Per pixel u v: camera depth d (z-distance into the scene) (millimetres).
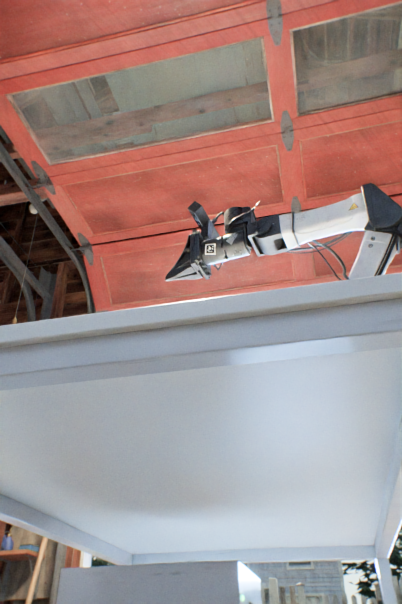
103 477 1106
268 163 2629
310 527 1549
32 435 890
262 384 728
